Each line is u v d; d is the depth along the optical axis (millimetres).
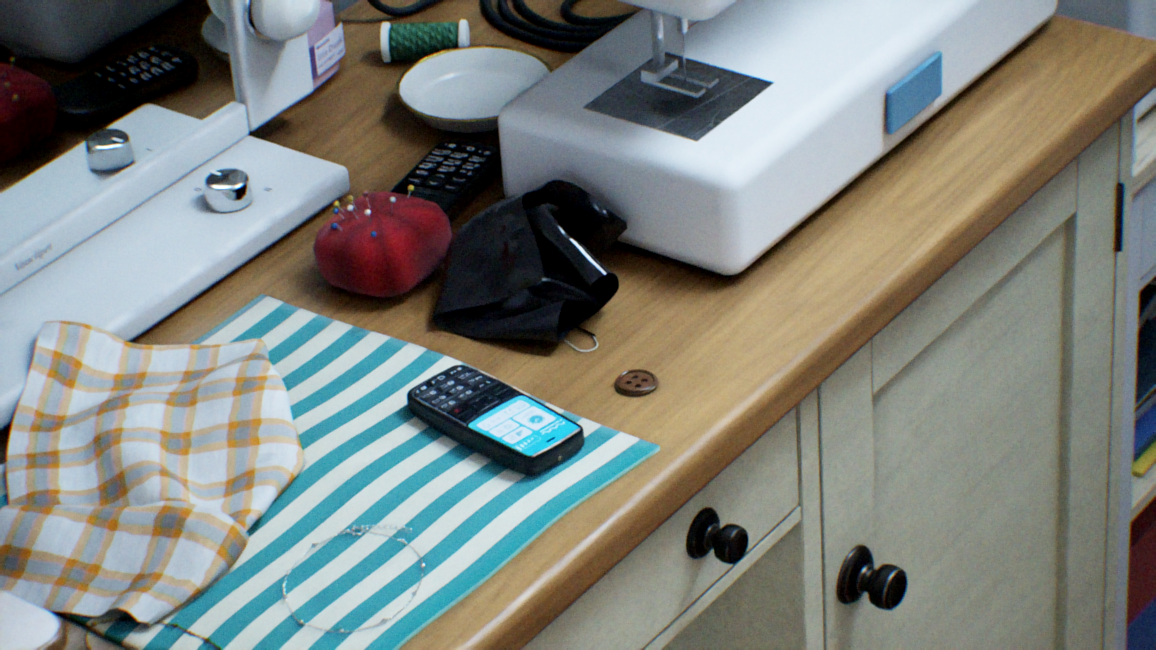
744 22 1937
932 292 1905
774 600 1896
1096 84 2000
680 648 1968
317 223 1914
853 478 1887
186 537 1611
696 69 1888
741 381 1743
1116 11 2188
